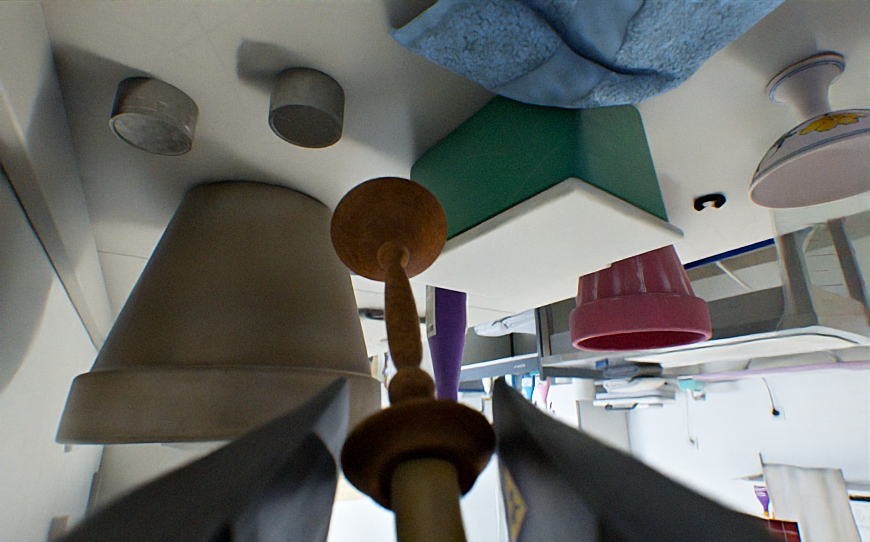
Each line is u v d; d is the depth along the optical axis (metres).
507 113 0.273
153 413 0.278
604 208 0.235
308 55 0.258
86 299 0.527
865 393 2.569
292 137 0.289
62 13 0.229
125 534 0.054
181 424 0.277
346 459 0.109
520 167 0.252
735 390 3.136
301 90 0.261
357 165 0.370
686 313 0.422
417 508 0.095
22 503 0.480
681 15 0.191
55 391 0.547
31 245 0.346
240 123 0.315
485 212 0.269
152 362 0.299
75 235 0.398
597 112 0.259
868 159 0.273
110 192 0.405
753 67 0.273
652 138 0.341
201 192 0.383
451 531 0.092
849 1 0.230
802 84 0.273
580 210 0.237
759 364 3.038
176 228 0.368
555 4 0.208
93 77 0.271
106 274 0.624
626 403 3.252
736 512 0.060
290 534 0.079
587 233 0.266
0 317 0.307
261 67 0.266
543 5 0.212
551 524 0.077
